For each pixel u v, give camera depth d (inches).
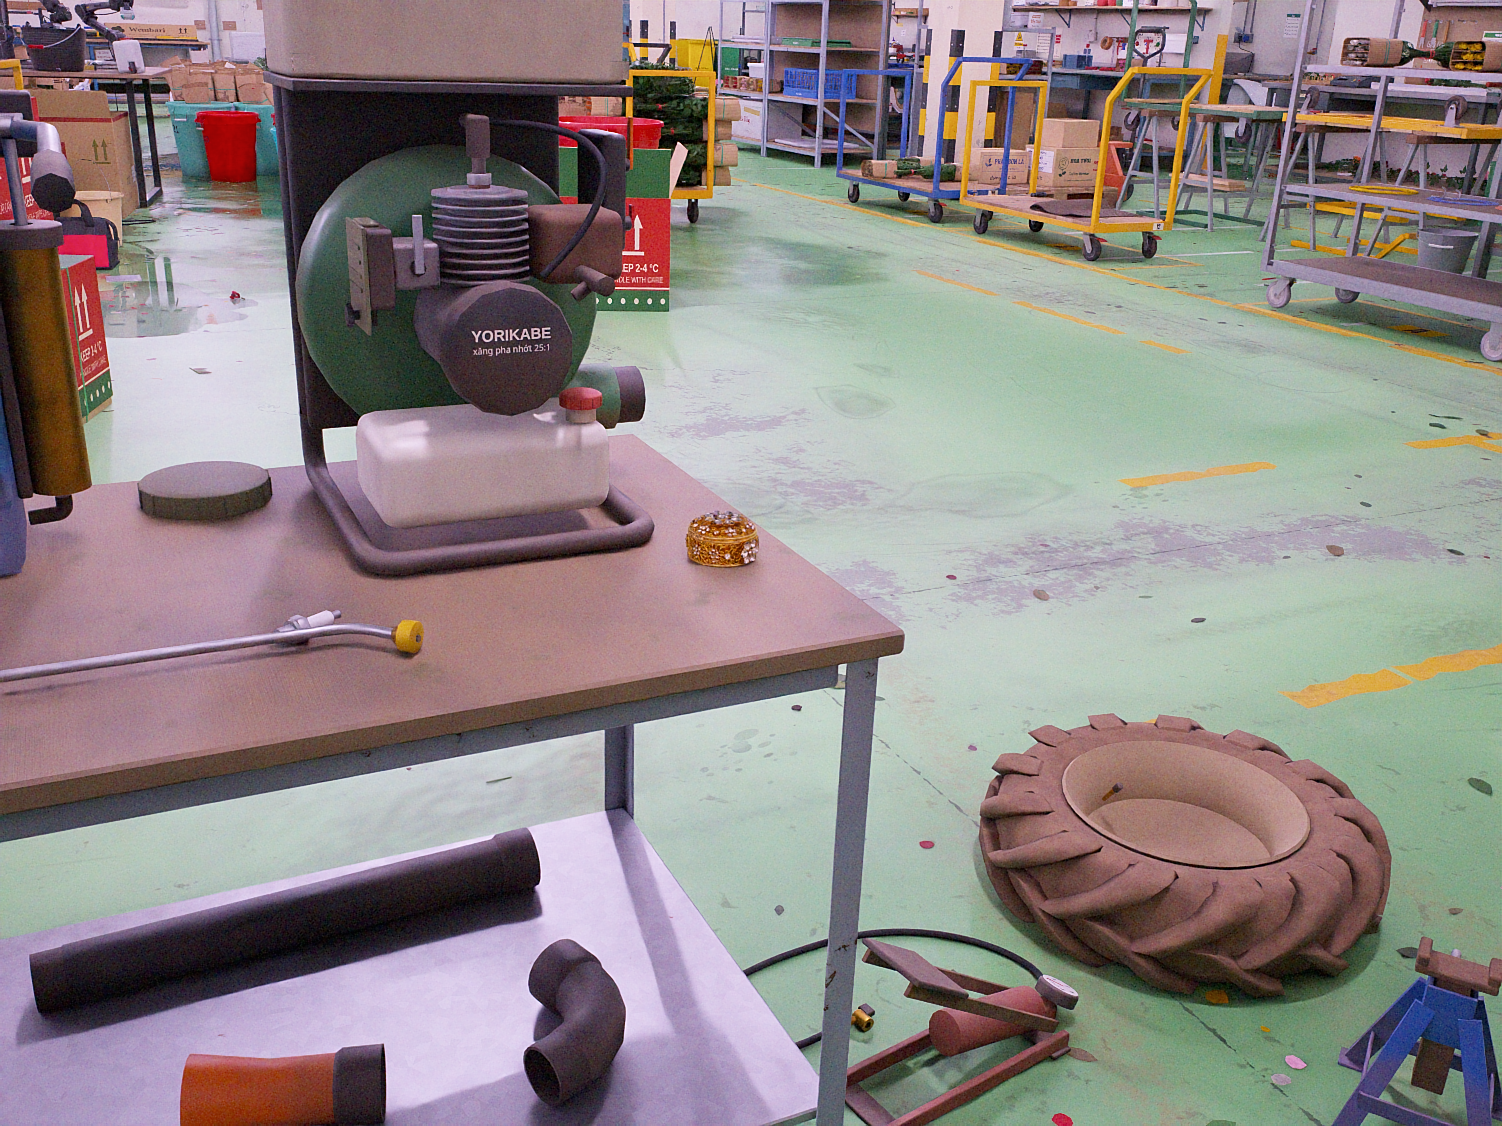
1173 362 203.19
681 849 78.83
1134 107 370.11
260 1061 49.40
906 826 81.91
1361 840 71.52
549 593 46.37
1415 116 417.88
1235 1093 61.97
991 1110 60.49
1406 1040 57.98
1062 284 264.41
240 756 36.22
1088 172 384.14
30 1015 54.93
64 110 293.02
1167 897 67.39
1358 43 227.70
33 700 38.05
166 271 245.51
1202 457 157.05
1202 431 167.58
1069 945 70.01
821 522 131.98
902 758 89.57
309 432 55.67
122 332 198.57
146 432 152.40
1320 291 266.78
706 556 49.06
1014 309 238.49
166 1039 53.91
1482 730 96.01
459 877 61.55
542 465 49.01
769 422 164.85
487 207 46.45
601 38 48.35
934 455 154.23
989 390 183.38
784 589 47.39
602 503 54.76
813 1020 65.60
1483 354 212.21
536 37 47.36
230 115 367.10
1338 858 70.16
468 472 47.91
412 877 60.82
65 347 46.63
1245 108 338.86
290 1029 54.67
